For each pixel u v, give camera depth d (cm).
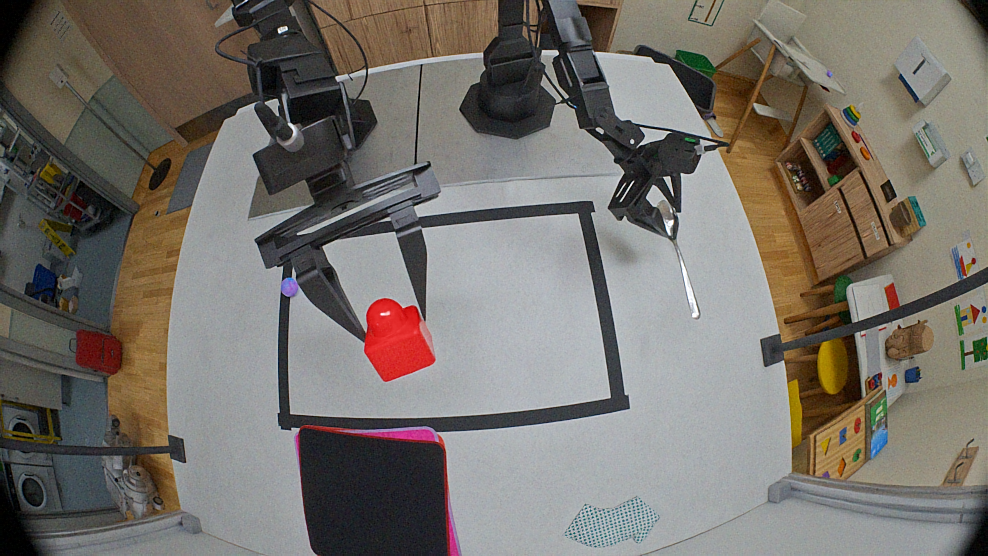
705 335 55.2
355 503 44.8
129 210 143.6
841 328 34.6
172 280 133.6
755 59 152.9
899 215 68.1
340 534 42.4
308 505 43.8
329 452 47.6
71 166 76.7
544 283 58.4
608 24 116.0
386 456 47.9
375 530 43.2
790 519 32.5
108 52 64.1
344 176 21.0
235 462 45.7
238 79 138.8
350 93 73.6
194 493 41.6
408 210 24.2
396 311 24.4
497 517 45.4
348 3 90.1
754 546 30.7
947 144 38.9
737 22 128.5
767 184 154.8
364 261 59.6
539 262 59.7
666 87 76.7
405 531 43.5
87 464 80.6
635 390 52.4
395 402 51.7
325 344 54.5
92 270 135.1
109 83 82.5
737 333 55.2
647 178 41.6
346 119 24.5
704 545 37.9
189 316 55.2
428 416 51.1
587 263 59.7
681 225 62.5
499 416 51.2
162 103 124.9
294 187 64.2
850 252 100.4
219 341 53.8
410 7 98.6
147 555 18.9
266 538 40.7
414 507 45.1
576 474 47.9
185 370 51.1
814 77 90.4
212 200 65.2
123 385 109.8
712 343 54.7
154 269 135.8
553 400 52.1
